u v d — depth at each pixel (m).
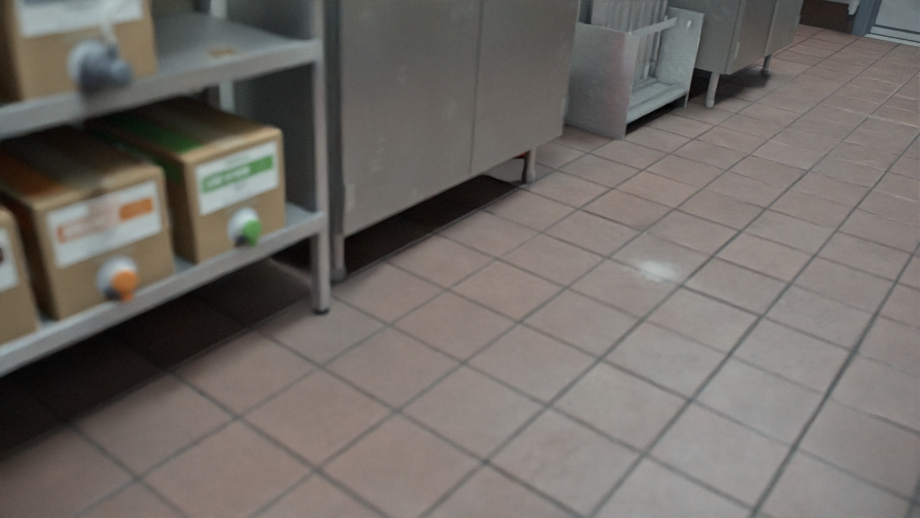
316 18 1.438
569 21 2.174
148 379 1.517
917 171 2.708
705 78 3.547
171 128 1.440
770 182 2.547
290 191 1.783
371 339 1.673
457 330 1.721
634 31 2.802
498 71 1.984
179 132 1.425
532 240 2.104
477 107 1.965
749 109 3.195
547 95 2.216
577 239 2.125
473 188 2.371
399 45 1.660
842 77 3.699
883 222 2.333
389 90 1.684
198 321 1.693
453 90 1.863
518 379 1.585
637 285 1.933
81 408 1.436
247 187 1.443
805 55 4.021
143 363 1.558
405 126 1.767
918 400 1.603
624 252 2.076
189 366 1.558
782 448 1.454
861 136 2.990
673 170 2.587
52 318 1.247
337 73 1.563
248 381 1.529
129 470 1.315
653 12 3.002
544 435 1.446
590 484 1.347
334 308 1.768
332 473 1.333
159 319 1.690
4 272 1.138
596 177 2.498
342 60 1.545
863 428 1.517
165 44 1.401
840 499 1.351
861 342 1.776
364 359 1.612
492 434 1.441
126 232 1.273
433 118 1.838
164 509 1.246
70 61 1.104
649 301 1.873
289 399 1.491
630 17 2.865
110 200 1.232
